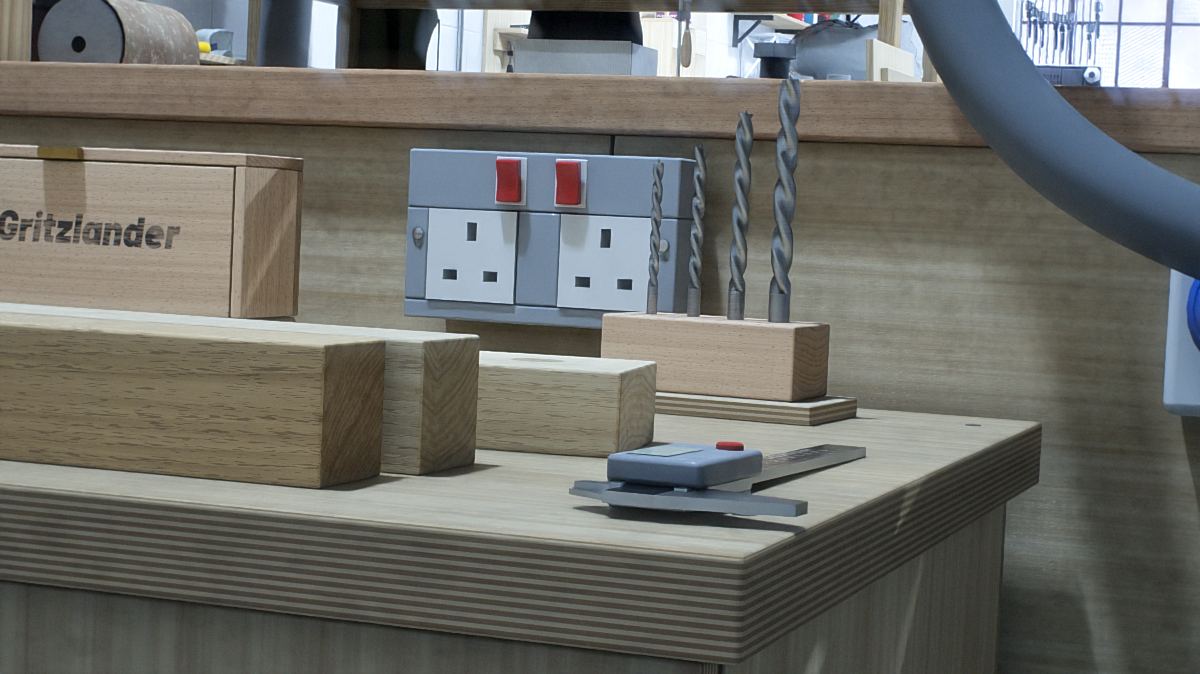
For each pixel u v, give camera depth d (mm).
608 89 1130
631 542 603
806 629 715
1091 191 851
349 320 1198
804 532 647
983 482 916
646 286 1090
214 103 1209
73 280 1101
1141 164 852
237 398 691
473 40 8023
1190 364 997
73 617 685
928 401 1091
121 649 680
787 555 629
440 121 1163
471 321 1174
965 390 1084
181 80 1215
